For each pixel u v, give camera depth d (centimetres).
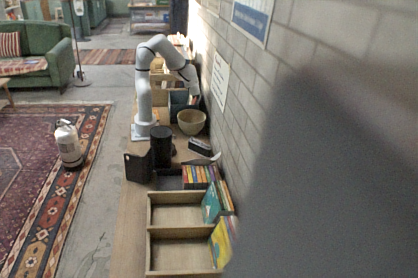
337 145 6.8
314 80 9.6
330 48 42.4
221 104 114.7
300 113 8.6
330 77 8.9
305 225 8.3
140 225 94.7
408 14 27.9
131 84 395.8
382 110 6.7
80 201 197.1
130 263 82.1
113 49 568.3
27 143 262.5
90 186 210.9
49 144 261.0
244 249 14.3
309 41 48.4
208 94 144.3
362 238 5.9
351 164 6.3
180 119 149.3
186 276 72.5
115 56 522.2
